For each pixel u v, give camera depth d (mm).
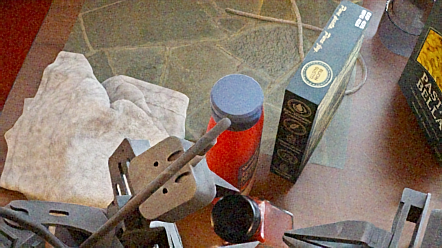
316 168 709
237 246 479
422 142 726
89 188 654
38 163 687
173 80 769
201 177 370
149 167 381
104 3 836
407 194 500
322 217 678
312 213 680
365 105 752
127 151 469
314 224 673
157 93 754
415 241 458
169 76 772
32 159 691
